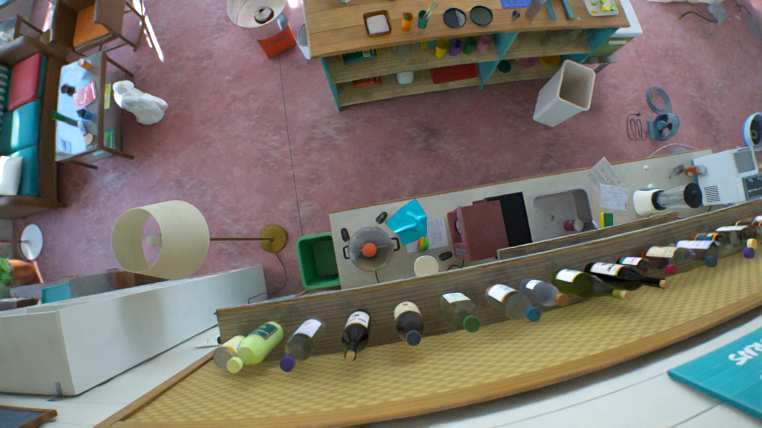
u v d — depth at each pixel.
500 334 0.848
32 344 0.776
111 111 2.542
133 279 1.958
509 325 0.904
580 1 1.810
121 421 0.567
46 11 2.841
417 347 0.876
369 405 0.573
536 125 2.678
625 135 2.673
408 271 1.686
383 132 2.673
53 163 2.505
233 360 0.680
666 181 1.726
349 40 1.779
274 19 2.204
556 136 2.670
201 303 1.610
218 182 2.641
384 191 2.631
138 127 2.690
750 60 2.766
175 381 0.807
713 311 0.584
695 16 2.804
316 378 0.766
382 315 0.954
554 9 1.802
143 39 2.773
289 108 2.695
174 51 2.755
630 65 2.736
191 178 2.645
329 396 0.657
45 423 0.585
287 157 2.657
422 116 2.685
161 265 1.095
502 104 2.695
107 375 0.909
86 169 2.659
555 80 2.335
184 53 2.752
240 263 2.582
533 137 2.669
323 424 0.528
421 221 1.707
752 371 0.362
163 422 0.566
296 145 2.666
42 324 0.782
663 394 0.428
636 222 1.305
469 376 0.642
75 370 0.789
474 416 0.528
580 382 0.548
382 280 1.682
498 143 2.664
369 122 2.681
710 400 0.372
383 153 2.658
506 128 2.676
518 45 2.200
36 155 2.310
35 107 2.318
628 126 2.681
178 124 2.689
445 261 1.690
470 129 2.675
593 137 2.670
